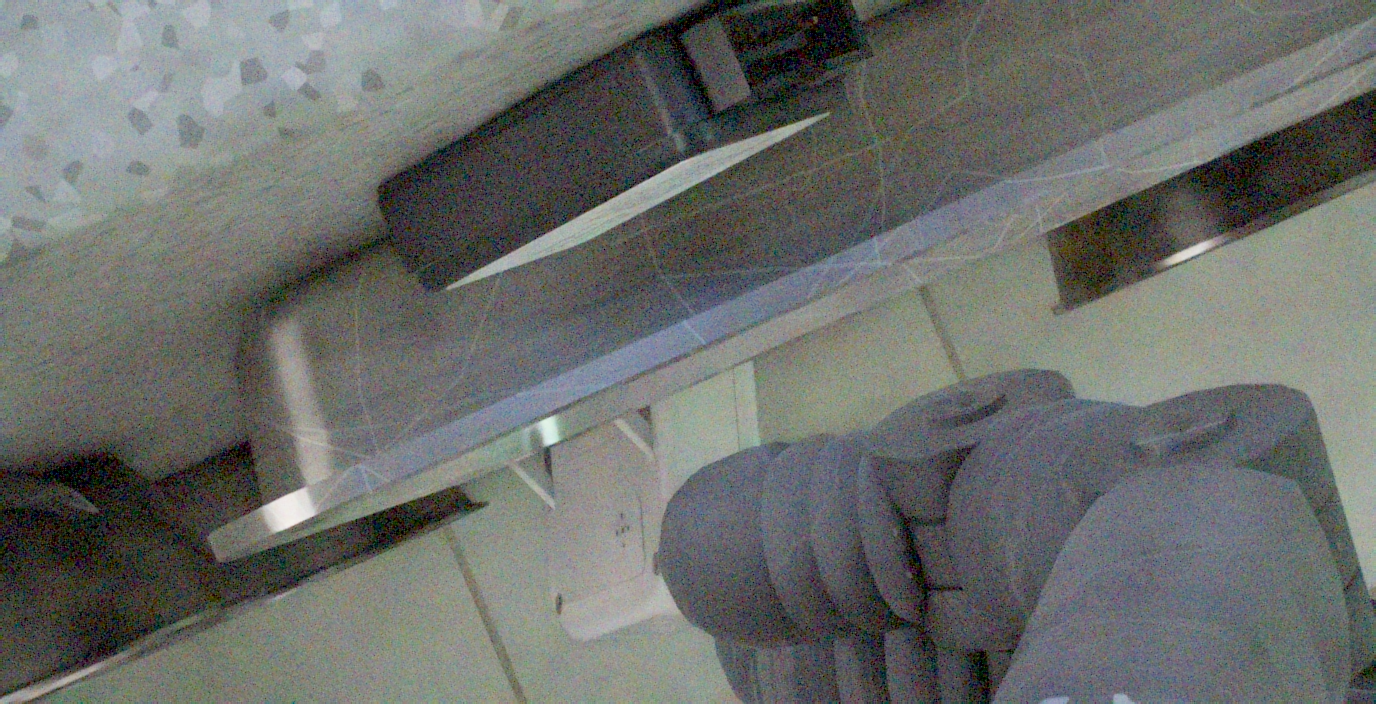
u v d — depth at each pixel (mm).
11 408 427
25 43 296
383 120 311
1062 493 145
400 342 408
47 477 556
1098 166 384
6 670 542
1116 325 890
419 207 354
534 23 293
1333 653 133
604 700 910
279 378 413
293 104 294
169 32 295
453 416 405
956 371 896
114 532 547
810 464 160
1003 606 151
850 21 338
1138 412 147
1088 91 393
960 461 153
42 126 296
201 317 416
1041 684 120
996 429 152
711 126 328
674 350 393
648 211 403
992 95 396
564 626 669
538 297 405
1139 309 889
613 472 644
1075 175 385
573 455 665
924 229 388
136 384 469
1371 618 143
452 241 352
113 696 927
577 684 910
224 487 704
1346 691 136
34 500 523
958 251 573
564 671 911
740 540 160
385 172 350
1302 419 139
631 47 328
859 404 899
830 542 157
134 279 349
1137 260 669
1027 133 394
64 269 318
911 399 897
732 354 580
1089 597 127
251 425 420
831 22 340
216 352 473
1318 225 883
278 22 293
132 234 314
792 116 337
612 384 394
